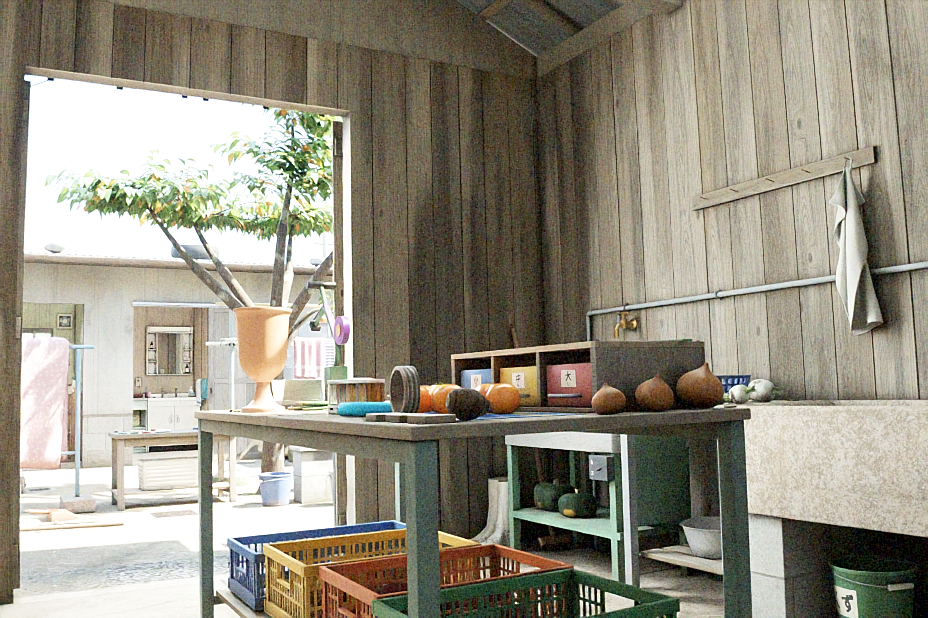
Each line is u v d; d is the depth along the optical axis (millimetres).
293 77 4085
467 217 4503
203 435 2692
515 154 4702
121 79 3679
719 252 3558
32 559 4162
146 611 3146
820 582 2672
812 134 3151
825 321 3086
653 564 3786
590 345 1652
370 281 4188
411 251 4318
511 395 1652
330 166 6336
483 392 1734
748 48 3434
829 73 3085
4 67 3435
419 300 4314
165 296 9988
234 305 6748
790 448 2550
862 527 2323
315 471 6209
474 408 1409
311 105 4118
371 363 4148
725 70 3542
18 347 3520
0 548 3265
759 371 3354
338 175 4340
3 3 3452
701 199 3631
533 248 4701
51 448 5827
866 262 2890
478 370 2051
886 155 2875
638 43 4041
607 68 4244
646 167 3975
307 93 4111
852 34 2998
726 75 3537
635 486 3234
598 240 4282
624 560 3369
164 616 3075
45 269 9349
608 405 1529
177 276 10081
